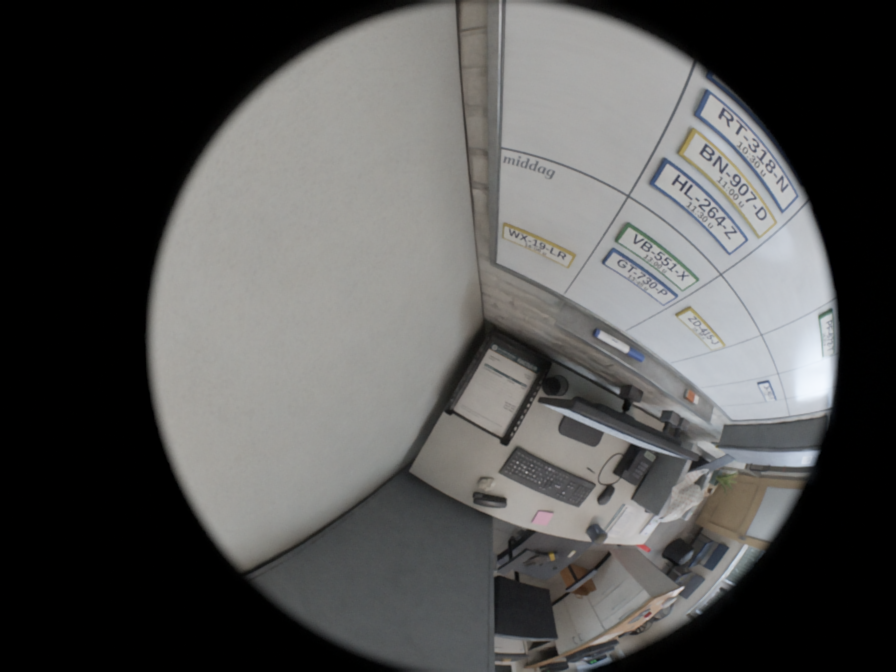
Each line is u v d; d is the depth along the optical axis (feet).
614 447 2.344
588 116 0.277
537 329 2.160
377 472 1.572
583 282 1.027
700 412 1.045
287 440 0.439
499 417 2.285
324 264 0.417
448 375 2.533
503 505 2.032
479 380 2.402
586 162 0.439
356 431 0.965
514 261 1.200
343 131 0.198
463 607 0.525
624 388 2.108
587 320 1.255
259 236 0.185
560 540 2.424
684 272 0.530
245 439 0.231
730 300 0.427
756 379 0.473
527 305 1.778
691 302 0.622
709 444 2.028
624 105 0.180
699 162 0.174
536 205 0.732
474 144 0.578
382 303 0.771
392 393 1.253
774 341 0.262
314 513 0.619
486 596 0.718
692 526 2.884
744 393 0.632
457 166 0.656
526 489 2.220
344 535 0.781
